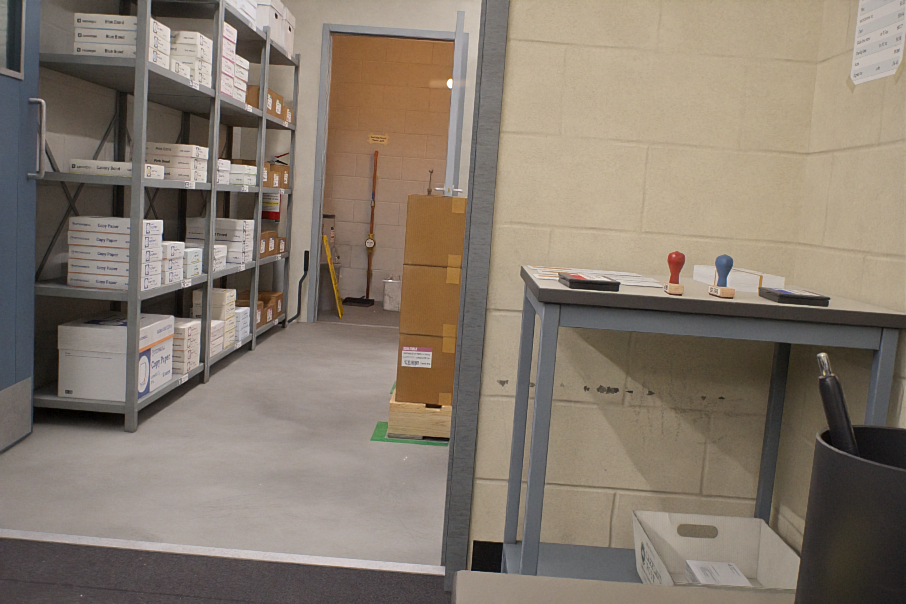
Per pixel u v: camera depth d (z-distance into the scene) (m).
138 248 3.150
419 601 2.038
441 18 6.030
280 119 5.331
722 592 0.447
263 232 5.265
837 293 1.758
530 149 1.985
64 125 3.483
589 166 1.986
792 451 1.931
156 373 3.518
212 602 1.956
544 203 1.998
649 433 2.053
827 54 1.890
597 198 1.993
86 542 2.216
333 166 7.757
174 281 3.624
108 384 3.273
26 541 2.202
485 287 2.012
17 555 2.116
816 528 0.363
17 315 2.916
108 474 2.754
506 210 2.002
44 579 2.002
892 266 1.536
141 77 3.078
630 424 2.052
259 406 3.764
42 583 1.981
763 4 1.933
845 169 1.760
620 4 1.942
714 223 1.992
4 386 2.850
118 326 3.319
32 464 2.792
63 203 3.528
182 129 4.895
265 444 3.209
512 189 1.997
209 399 3.822
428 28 6.040
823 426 1.778
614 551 1.993
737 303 1.439
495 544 2.089
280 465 2.976
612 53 1.955
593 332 2.029
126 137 4.125
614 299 1.444
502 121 1.979
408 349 3.400
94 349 3.255
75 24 3.132
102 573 2.057
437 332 3.391
